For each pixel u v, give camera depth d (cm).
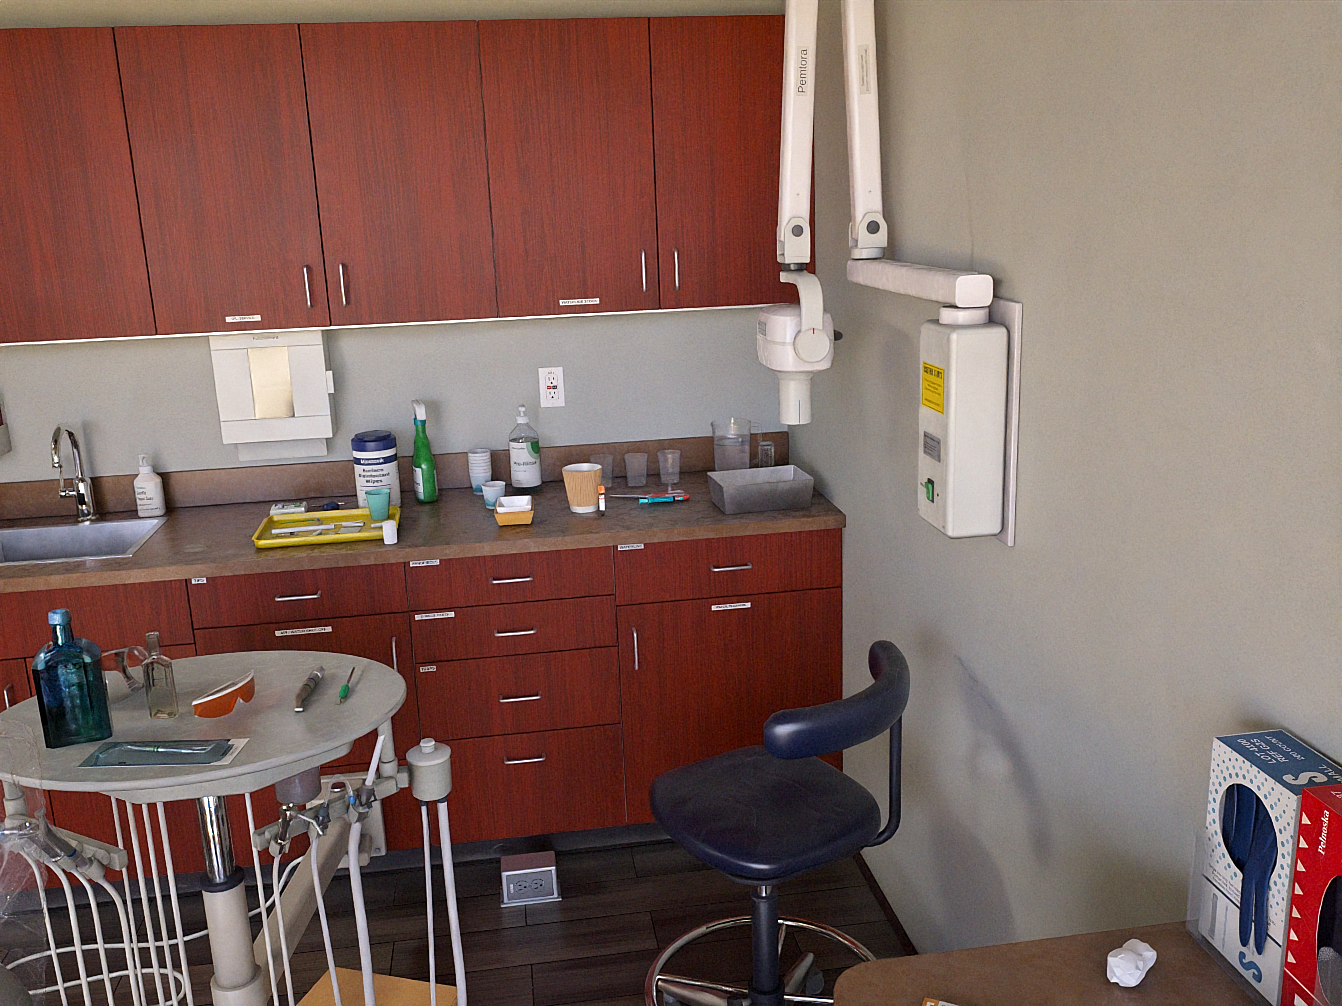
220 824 214.5
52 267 281.2
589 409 341.6
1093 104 162.6
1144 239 152.4
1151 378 153.1
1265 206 128.2
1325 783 118.2
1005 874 212.6
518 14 313.7
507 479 341.5
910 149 233.5
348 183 286.4
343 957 278.0
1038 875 198.7
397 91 283.2
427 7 310.1
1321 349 121.1
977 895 226.9
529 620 294.3
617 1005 257.9
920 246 232.0
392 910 295.7
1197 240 141.0
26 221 278.0
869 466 274.9
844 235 281.1
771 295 308.2
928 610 242.5
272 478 331.6
